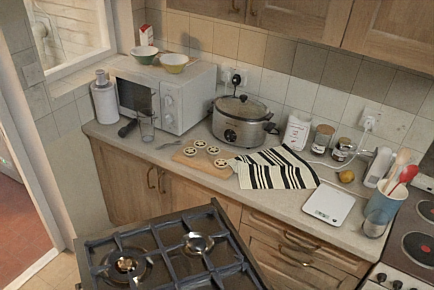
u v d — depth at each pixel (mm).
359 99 1444
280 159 1587
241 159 1546
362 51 1054
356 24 1012
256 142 1603
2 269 2238
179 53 1726
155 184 1758
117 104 1765
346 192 1452
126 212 2128
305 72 1500
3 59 1308
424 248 1255
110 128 1728
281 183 1469
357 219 1344
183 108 1585
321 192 1417
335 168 1560
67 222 2055
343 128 1572
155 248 1226
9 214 2578
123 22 1738
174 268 1170
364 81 1384
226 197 1519
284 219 1362
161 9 1683
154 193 1817
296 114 1588
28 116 1492
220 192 1472
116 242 1239
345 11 1005
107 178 1999
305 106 1608
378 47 1020
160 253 1184
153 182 1757
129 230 1279
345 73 1407
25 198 2700
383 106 1406
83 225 2129
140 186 1851
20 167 1768
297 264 1546
